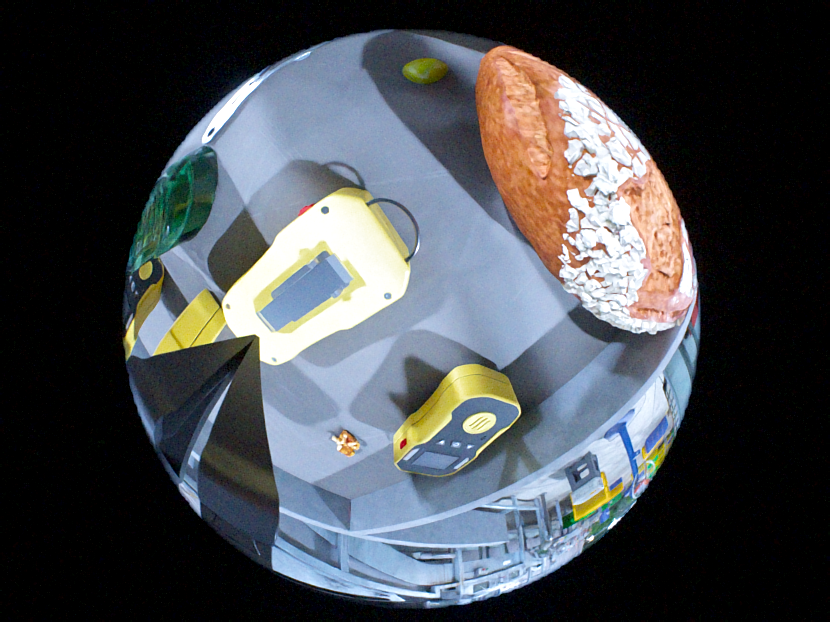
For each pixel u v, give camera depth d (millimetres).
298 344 159
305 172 138
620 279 91
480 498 227
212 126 91
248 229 153
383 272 139
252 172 132
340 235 127
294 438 272
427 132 130
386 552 982
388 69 101
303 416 249
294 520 857
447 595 800
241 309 145
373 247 132
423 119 125
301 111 114
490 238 166
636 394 162
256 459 50
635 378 169
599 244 87
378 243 131
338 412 245
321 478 329
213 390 71
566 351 218
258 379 75
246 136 115
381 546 1004
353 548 896
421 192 150
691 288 57
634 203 63
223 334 196
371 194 150
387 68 101
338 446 261
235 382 66
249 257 164
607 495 2018
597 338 213
